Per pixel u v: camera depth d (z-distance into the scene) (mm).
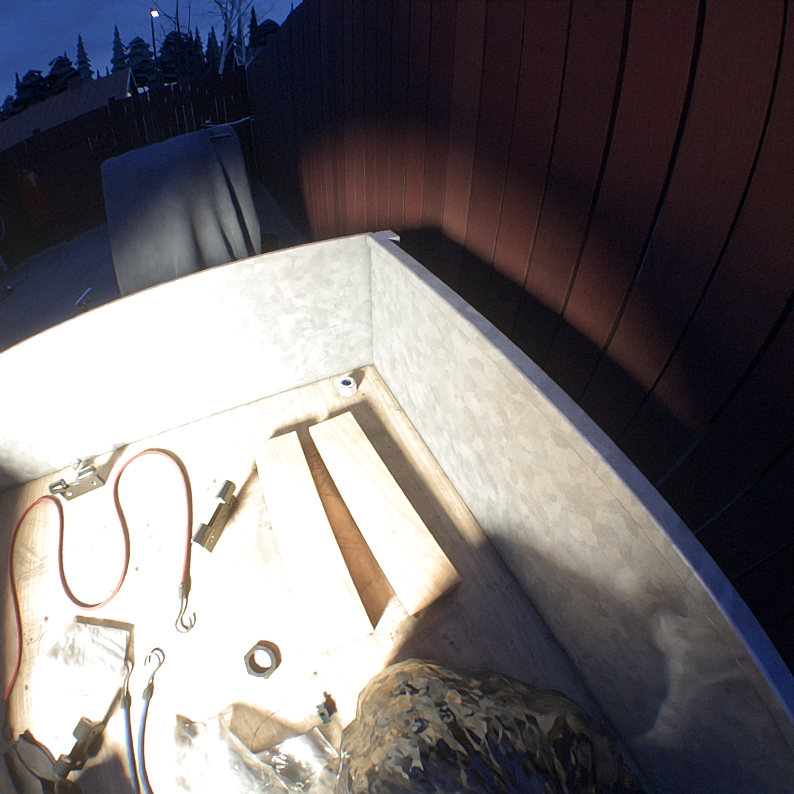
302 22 1279
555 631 436
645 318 492
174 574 490
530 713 216
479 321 428
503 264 776
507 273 775
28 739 212
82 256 3027
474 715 217
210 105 3519
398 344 677
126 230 1134
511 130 588
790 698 107
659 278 443
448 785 156
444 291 478
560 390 347
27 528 490
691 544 222
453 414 555
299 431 715
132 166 1054
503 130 605
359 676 410
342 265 657
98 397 569
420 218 1036
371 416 748
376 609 481
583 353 645
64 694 300
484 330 415
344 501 604
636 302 499
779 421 311
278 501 563
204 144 1177
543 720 207
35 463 558
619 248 491
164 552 515
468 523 583
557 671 403
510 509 476
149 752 281
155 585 471
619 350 562
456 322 450
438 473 653
